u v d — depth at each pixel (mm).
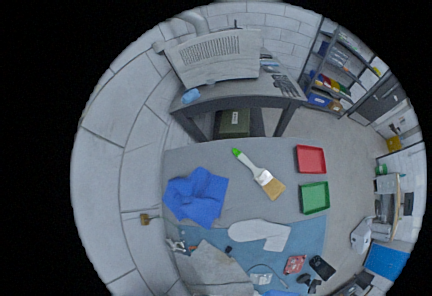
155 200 293
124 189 147
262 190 325
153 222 256
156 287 108
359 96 709
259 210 316
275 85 319
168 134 371
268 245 293
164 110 300
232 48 156
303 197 317
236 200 321
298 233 302
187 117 413
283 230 292
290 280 267
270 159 339
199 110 388
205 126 851
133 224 158
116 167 115
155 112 248
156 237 247
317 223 305
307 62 599
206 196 319
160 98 245
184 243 286
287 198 321
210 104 365
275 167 335
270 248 291
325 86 765
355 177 1139
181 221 308
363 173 1151
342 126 1280
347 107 1180
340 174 1145
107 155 76
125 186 152
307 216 312
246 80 333
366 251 872
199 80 291
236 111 864
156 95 214
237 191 325
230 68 260
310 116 1277
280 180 329
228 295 240
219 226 309
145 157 245
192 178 301
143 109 178
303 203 294
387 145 1334
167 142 372
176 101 322
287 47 441
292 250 292
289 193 323
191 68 209
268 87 324
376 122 1105
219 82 333
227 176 331
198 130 576
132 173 185
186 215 296
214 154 342
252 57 208
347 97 765
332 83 695
